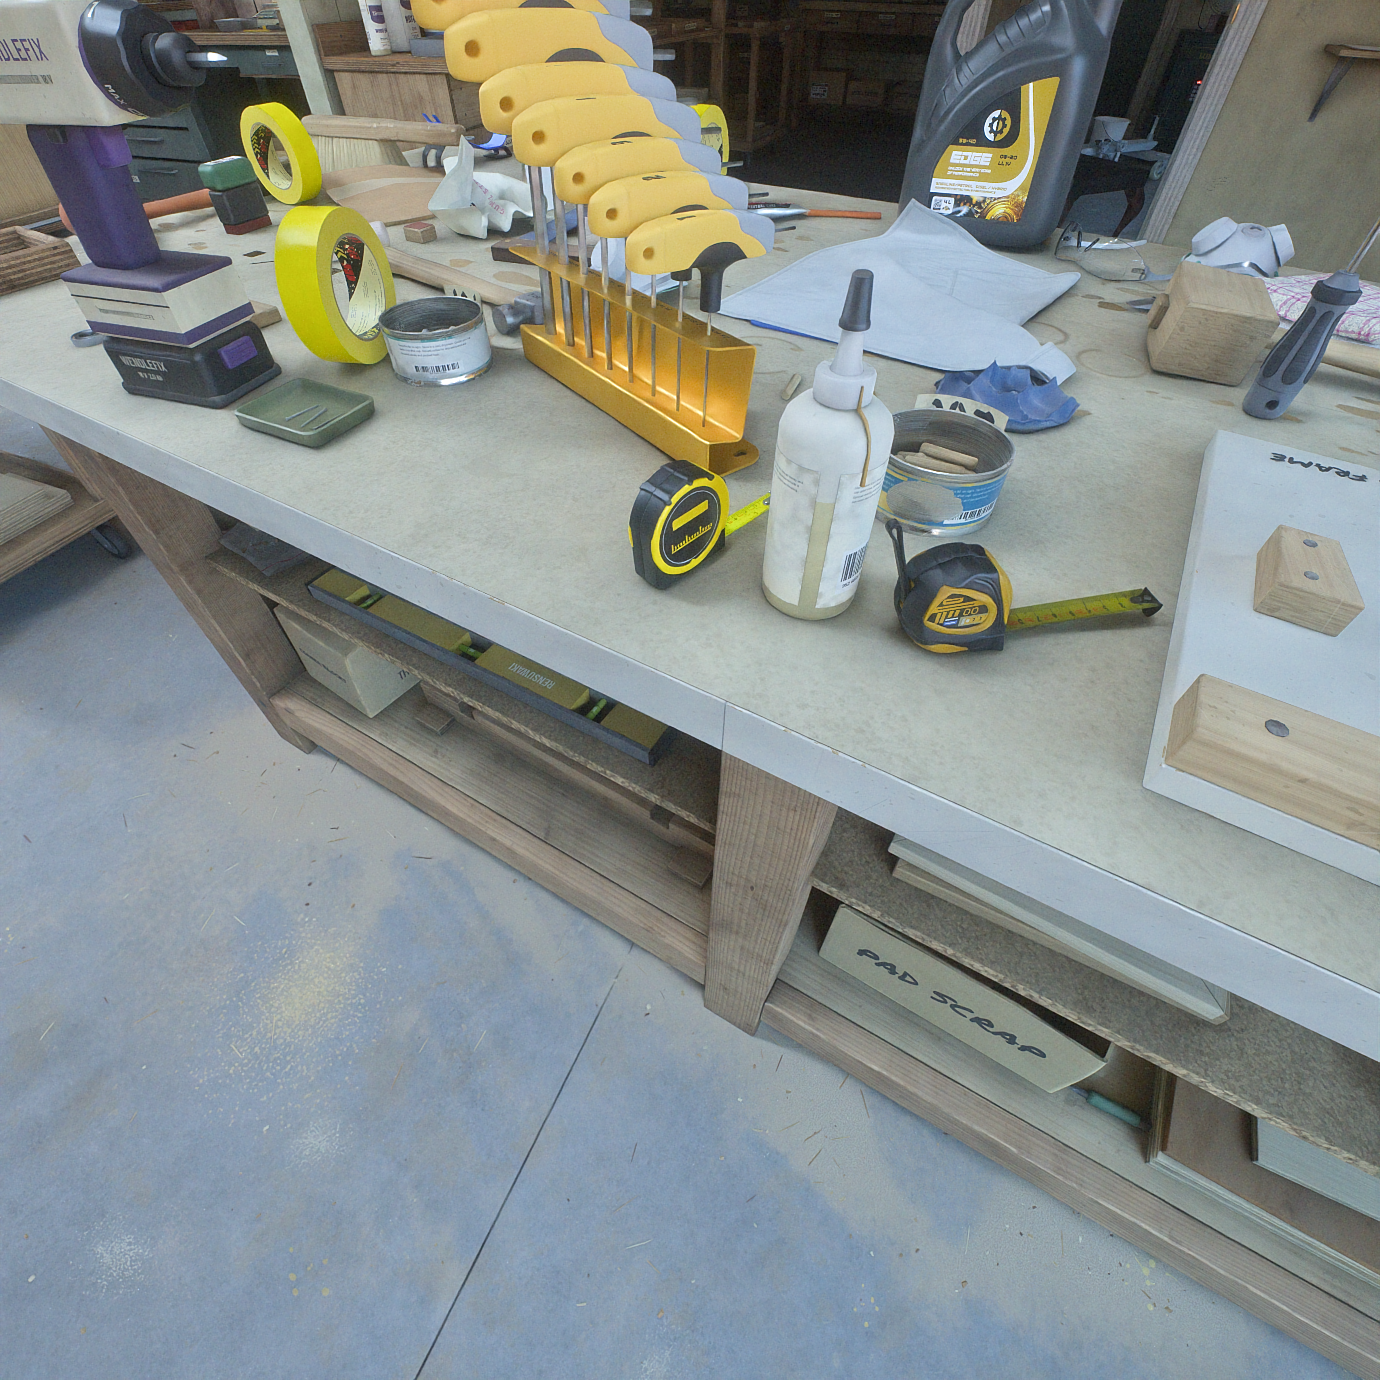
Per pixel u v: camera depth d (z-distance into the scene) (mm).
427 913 1145
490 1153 916
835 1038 850
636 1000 1051
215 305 516
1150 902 268
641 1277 828
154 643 1585
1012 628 356
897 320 658
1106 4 669
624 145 366
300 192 960
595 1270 833
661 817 1021
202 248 845
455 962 1090
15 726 1415
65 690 1485
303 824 1259
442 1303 810
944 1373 768
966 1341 786
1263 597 344
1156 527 432
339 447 500
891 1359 776
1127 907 277
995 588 321
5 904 1149
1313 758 258
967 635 340
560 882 1007
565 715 797
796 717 326
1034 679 343
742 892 684
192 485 511
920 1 5268
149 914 1140
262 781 1323
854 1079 977
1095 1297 811
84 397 561
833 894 680
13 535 1616
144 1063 985
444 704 1174
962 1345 784
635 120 385
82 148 436
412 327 596
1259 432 520
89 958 1088
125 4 373
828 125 6297
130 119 414
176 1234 851
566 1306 809
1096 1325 794
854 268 751
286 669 1241
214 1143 919
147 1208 868
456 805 1080
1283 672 321
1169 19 5071
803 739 318
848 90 5789
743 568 402
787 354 611
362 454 493
